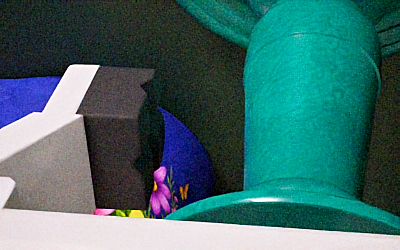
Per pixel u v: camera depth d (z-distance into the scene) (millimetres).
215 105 254
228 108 254
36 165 104
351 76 131
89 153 112
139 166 114
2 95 257
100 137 110
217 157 273
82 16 235
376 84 139
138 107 110
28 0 234
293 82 129
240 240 72
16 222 76
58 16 237
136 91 114
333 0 142
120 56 245
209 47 236
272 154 121
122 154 112
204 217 99
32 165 103
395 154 257
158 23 233
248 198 96
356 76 132
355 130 126
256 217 97
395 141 252
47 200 108
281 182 112
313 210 94
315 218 95
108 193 116
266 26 143
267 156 122
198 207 99
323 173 117
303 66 131
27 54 251
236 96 249
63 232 74
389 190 271
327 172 117
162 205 233
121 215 218
